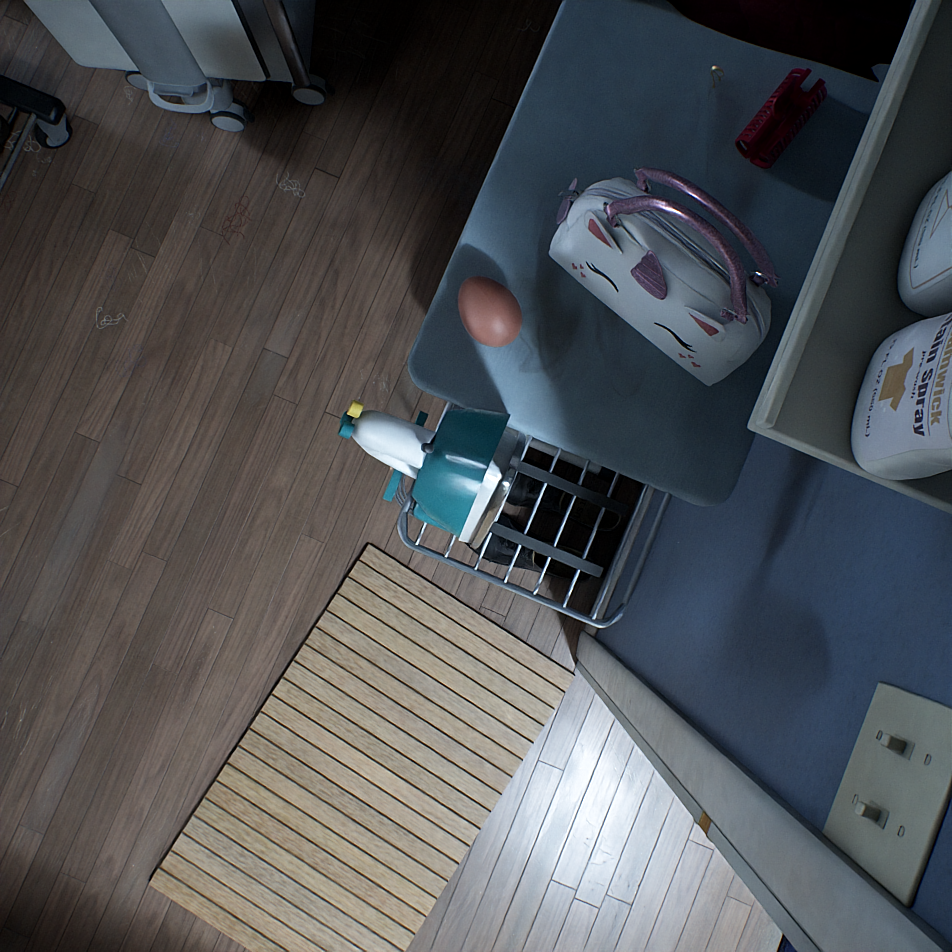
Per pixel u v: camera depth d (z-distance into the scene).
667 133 0.900
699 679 0.979
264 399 1.751
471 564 1.737
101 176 1.777
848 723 0.626
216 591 1.721
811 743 0.667
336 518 1.737
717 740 0.853
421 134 1.800
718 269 0.745
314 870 1.673
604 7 0.909
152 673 1.706
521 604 1.734
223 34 1.374
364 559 1.719
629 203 0.698
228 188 1.782
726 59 0.908
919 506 0.655
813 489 0.878
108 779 1.689
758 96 0.906
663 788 1.714
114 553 1.721
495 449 0.610
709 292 0.749
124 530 1.725
